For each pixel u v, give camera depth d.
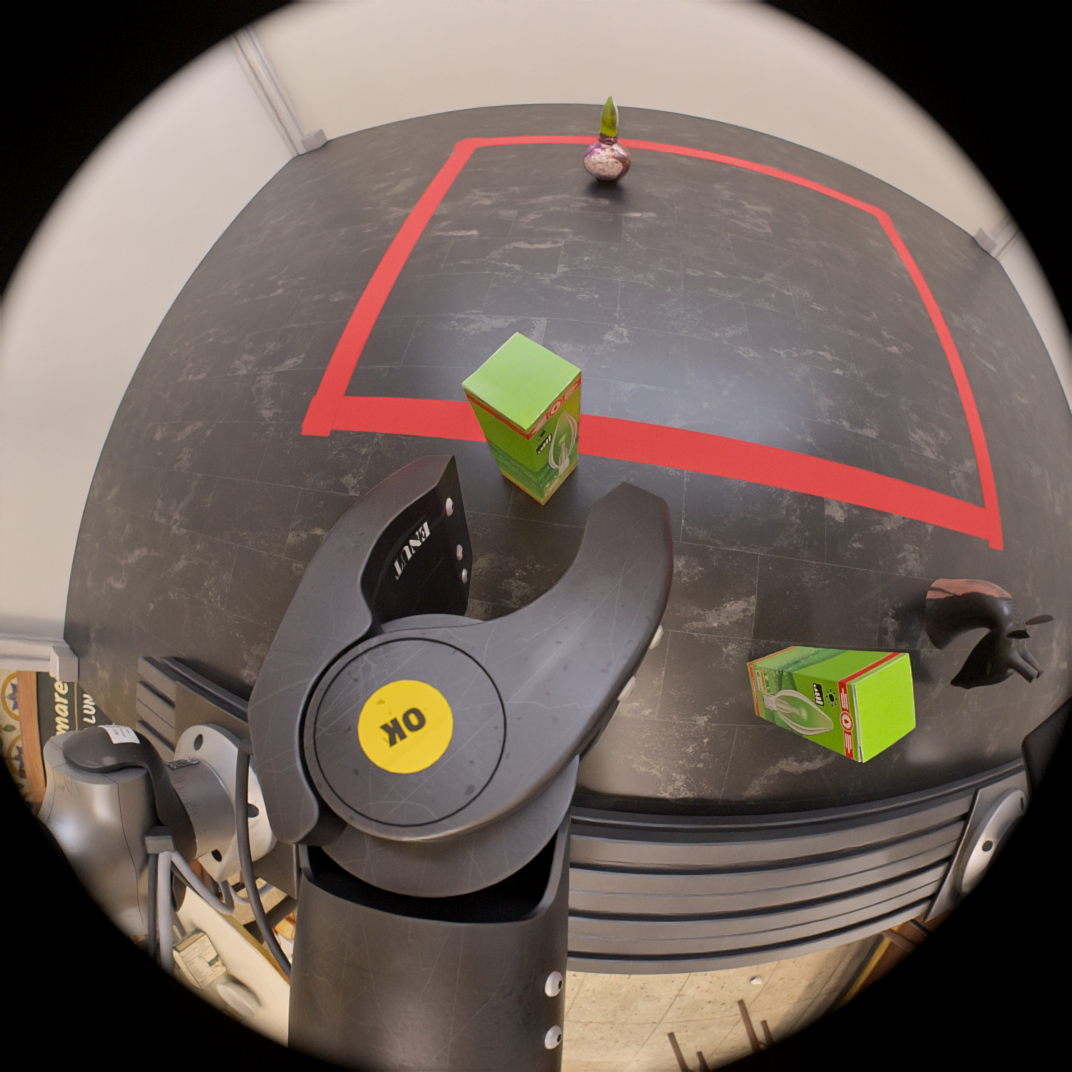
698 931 0.142
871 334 0.266
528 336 0.292
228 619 0.262
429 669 0.071
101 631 0.278
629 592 0.084
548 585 0.245
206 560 0.278
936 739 0.177
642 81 0.358
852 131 0.289
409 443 0.279
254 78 0.283
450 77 0.385
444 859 0.055
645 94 0.383
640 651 0.073
